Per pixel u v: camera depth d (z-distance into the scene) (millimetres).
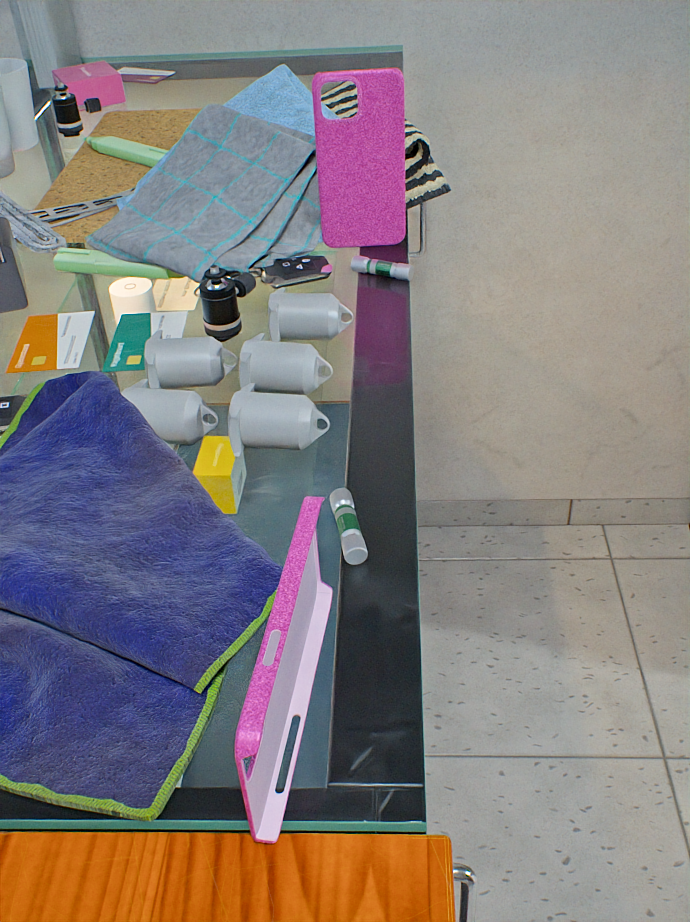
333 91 949
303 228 820
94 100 1089
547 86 1385
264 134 818
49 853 395
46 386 611
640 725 1539
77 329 741
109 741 432
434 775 1485
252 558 504
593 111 1405
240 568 500
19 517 519
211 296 689
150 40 1368
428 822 1423
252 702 359
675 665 1630
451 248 1552
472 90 1393
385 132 770
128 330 735
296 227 817
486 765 1494
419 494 1889
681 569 1809
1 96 967
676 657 1644
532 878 1348
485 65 1370
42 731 436
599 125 1418
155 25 1355
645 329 1632
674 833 1391
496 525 1931
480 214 1513
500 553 1867
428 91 1396
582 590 1779
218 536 525
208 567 506
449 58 1366
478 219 1518
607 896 1323
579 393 1721
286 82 867
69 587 466
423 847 388
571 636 1692
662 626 1700
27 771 422
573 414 1751
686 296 1590
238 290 720
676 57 1354
